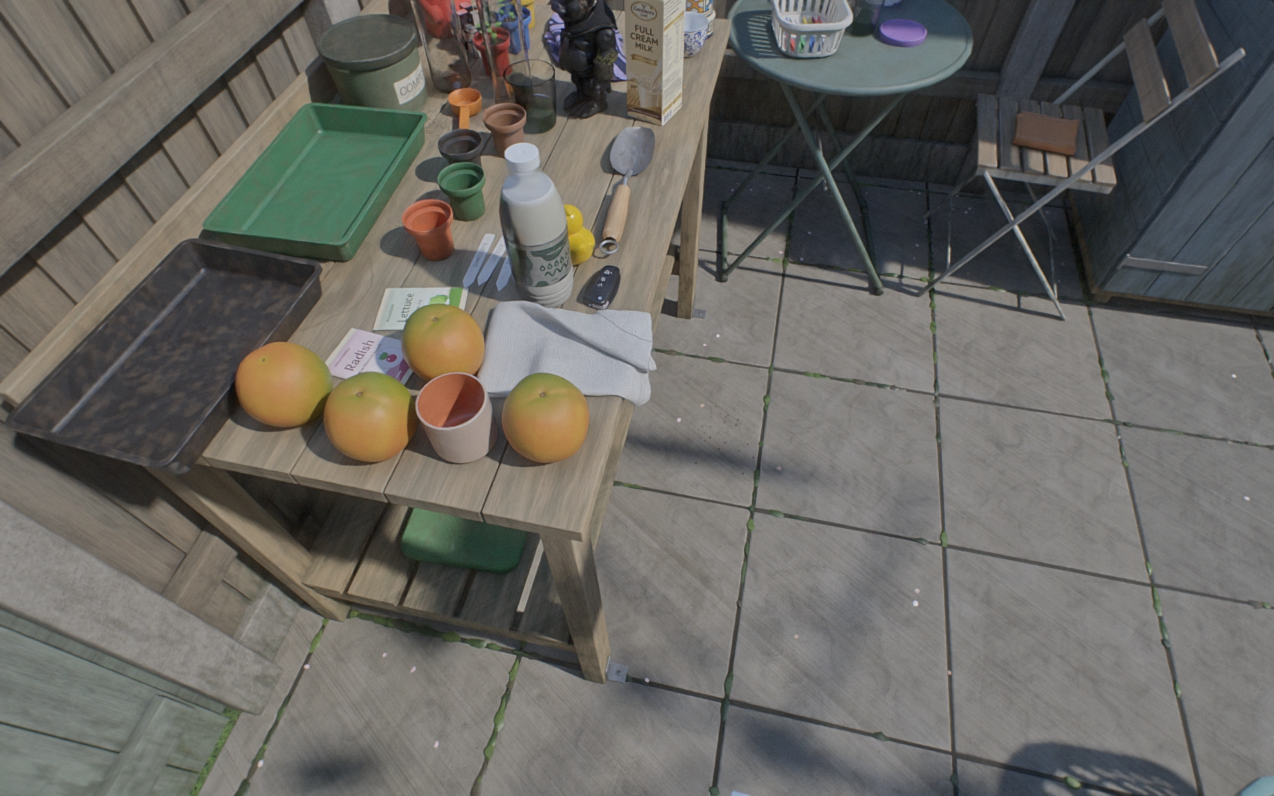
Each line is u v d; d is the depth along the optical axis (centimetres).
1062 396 185.2
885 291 210.7
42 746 97.7
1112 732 136.3
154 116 96.0
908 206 234.2
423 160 115.4
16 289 85.9
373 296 96.4
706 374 193.0
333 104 117.3
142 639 107.9
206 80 103.6
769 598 154.3
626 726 139.3
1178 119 171.7
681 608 153.4
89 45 90.2
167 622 112.5
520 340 89.5
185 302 96.2
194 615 120.0
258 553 122.1
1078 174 165.6
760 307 207.9
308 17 128.5
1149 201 178.5
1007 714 138.8
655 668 145.8
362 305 95.4
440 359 79.9
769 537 163.1
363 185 111.2
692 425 182.8
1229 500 165.7
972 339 198.2
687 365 195.1
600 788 132.8
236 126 116.6
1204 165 162.8
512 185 81.9
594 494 77.7
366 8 135.3
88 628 98.0
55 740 99.6
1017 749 135.0
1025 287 210.0
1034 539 161.1
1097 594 153.0
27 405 80.4
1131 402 183.6
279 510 145.2
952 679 143.2
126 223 99.3
